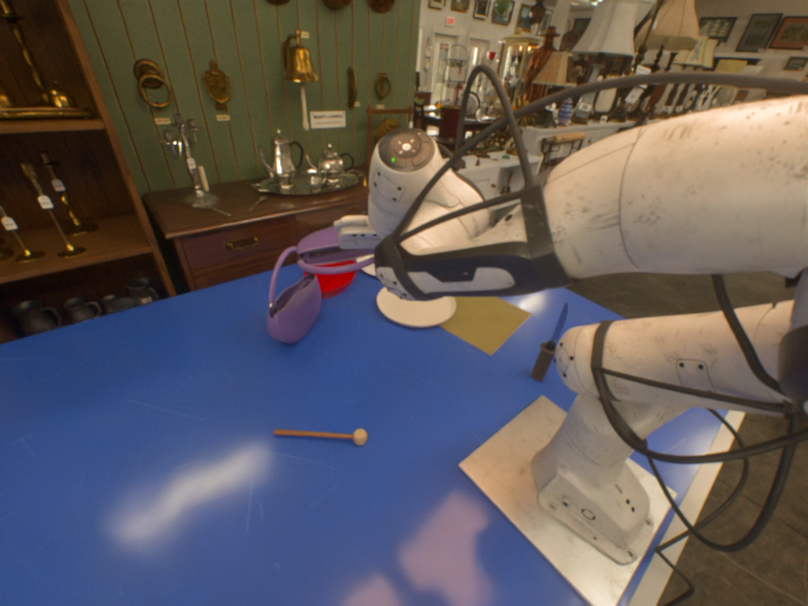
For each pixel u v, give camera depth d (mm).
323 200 1417
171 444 711
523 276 298
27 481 632
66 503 607
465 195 437
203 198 1295
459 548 591
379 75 1740
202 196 1299
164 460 683
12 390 792
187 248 1158
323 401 826
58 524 579
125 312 1049
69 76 1086
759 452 257
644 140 228
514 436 767
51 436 707
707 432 822
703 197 196
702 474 735
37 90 1058
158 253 1146
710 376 349
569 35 7644
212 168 1477
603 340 447
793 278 248
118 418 752
